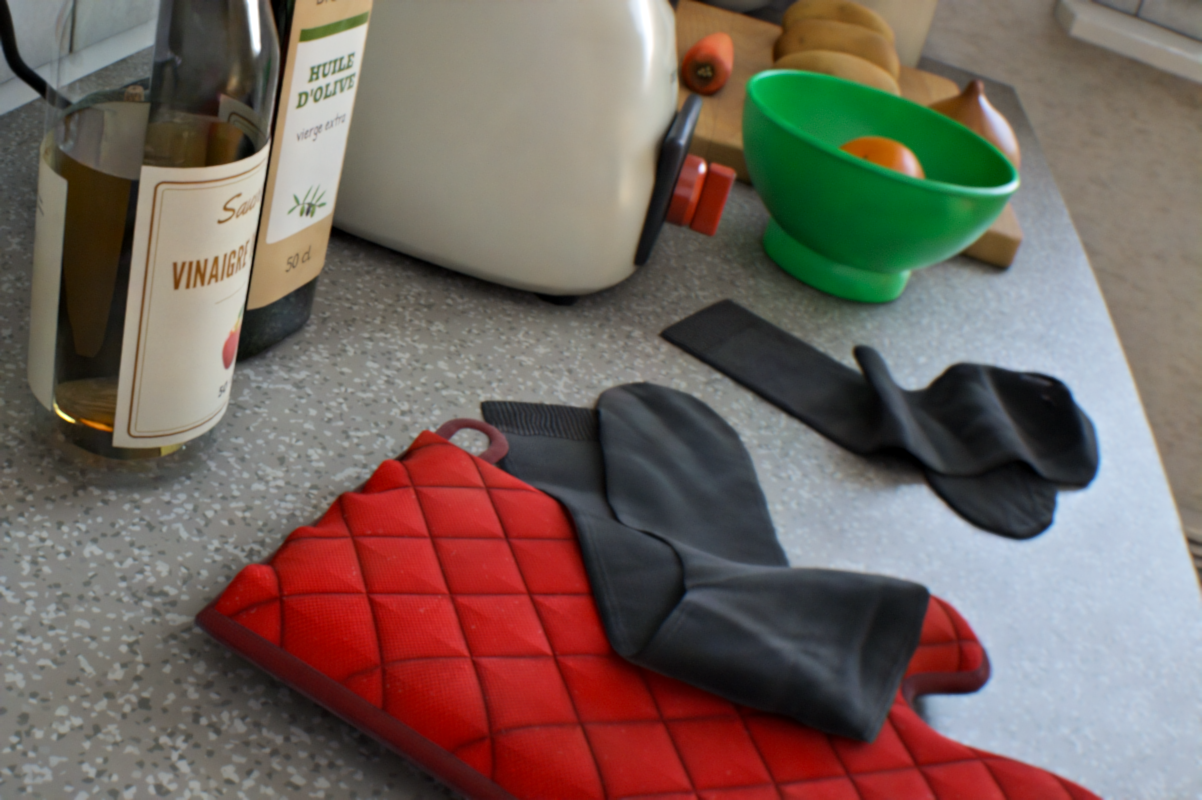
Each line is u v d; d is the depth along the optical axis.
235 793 0.292
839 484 0.433
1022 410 0.470
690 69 0.753
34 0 0.641
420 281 0.534
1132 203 1.004
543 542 0.346
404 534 0.344
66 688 0.315
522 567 0.336
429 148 0.512
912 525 0.414
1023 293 0.611
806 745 0.283
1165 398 1.049
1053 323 0.583
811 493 0.427
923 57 1.054
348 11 0.409
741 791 0.270
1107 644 0.361
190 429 0.382
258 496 0.395
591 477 0.418
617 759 0.277
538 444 0.432
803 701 0.284
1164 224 0.993
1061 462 0.452
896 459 0.452
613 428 0.437
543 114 0.490
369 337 0.488
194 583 0.356
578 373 0.483
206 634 0.339
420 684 0.297
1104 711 0.333
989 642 0.360
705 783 0.271
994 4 1.008
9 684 0.314
